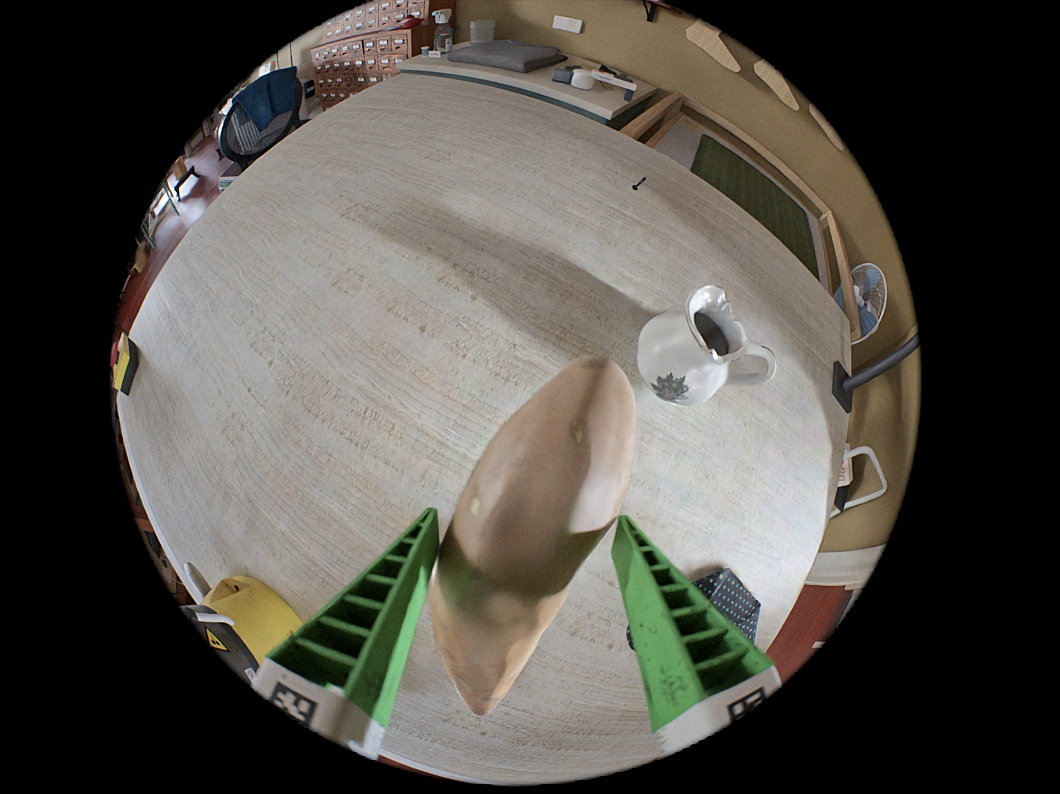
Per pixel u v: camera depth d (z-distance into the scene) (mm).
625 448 111
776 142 646
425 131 389
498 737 168
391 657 60
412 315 290
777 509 260
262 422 245
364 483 241
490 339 289
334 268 300
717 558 242
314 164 357
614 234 344
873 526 498
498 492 102
